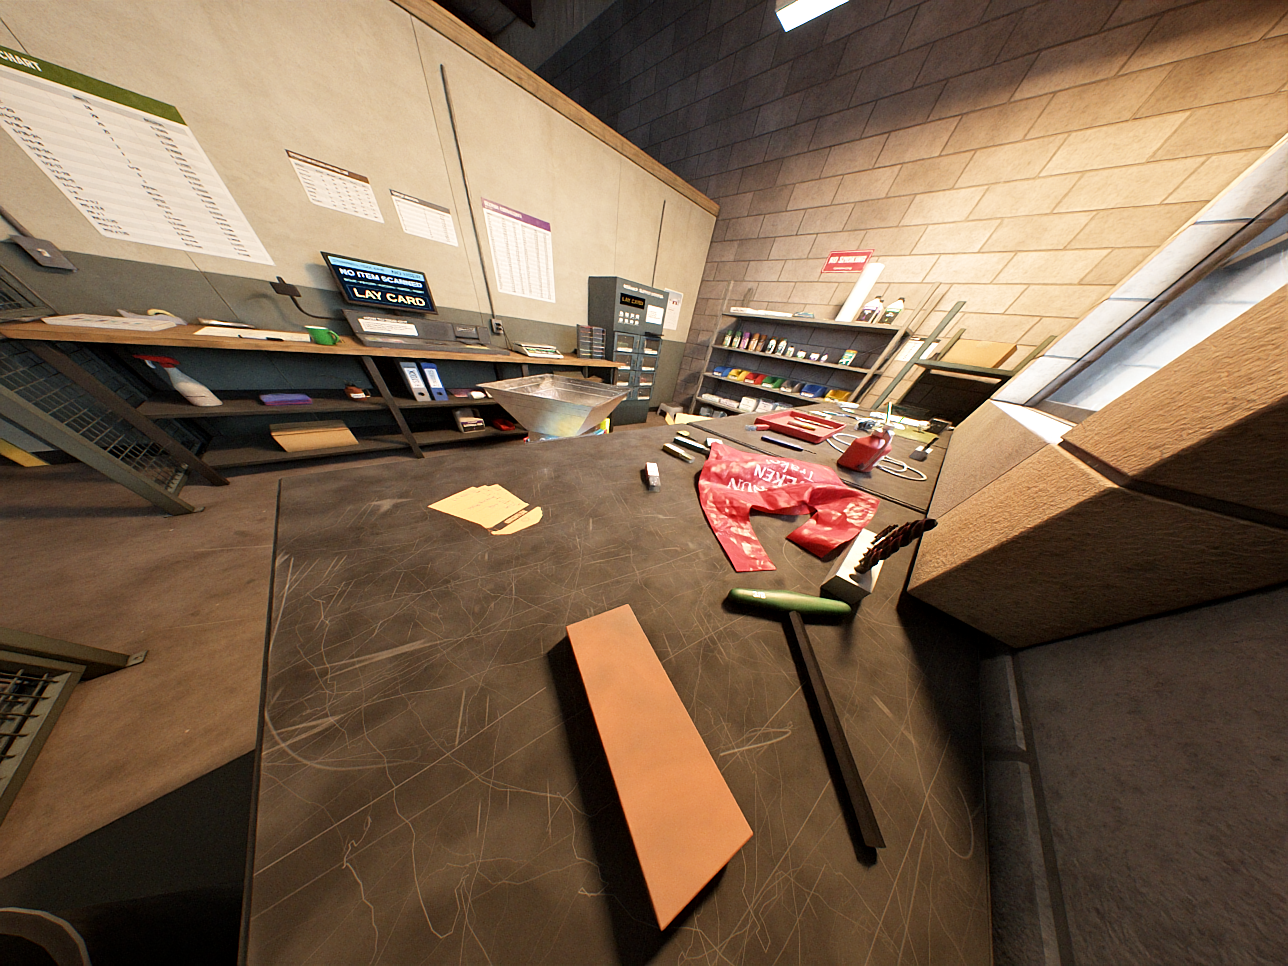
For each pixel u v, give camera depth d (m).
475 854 0.125
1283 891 0.095
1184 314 0.757
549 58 3.334
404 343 1.604
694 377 3.795
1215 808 0.117
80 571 0.982
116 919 0.174
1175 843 0.117
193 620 0.898
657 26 2.504
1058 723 0.182
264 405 1.465
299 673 0.173
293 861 0.117
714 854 0.122
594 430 1.858
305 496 0.314
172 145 1.139
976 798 0.166
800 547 0.362
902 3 1.663
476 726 0.163
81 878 0.261
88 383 1.065
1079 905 0.123
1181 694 0.150
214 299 1.412
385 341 1.565
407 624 0.208
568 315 2.527
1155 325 0.789
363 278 1.584
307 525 0.278
